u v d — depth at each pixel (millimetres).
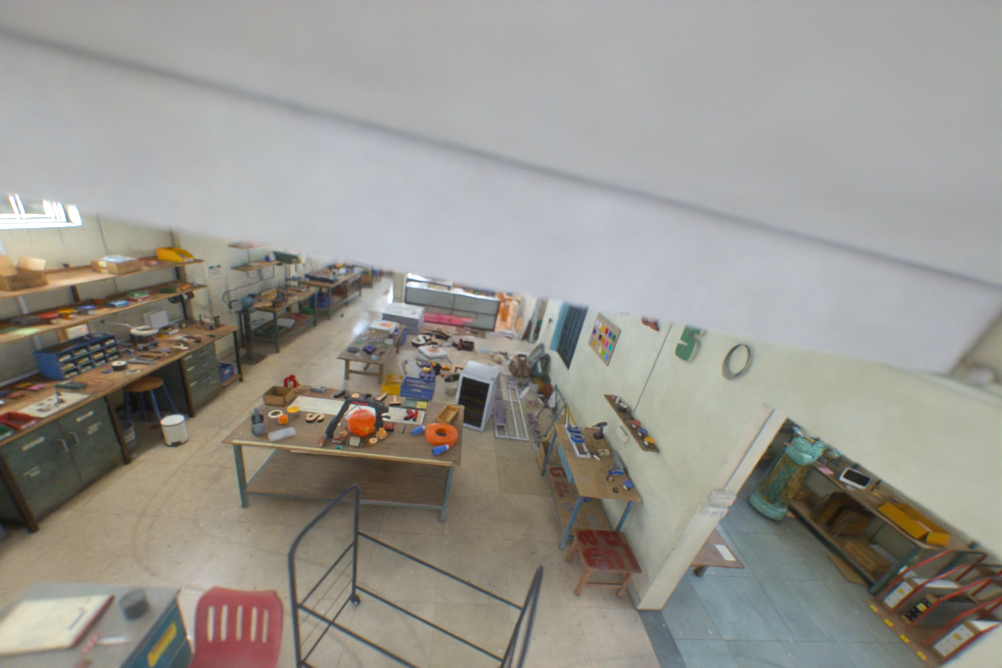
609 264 1004
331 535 2927
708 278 1049
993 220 475
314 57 435
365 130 814
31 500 2442
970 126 261
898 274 1099
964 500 1213
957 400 1267
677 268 1027
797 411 1834
